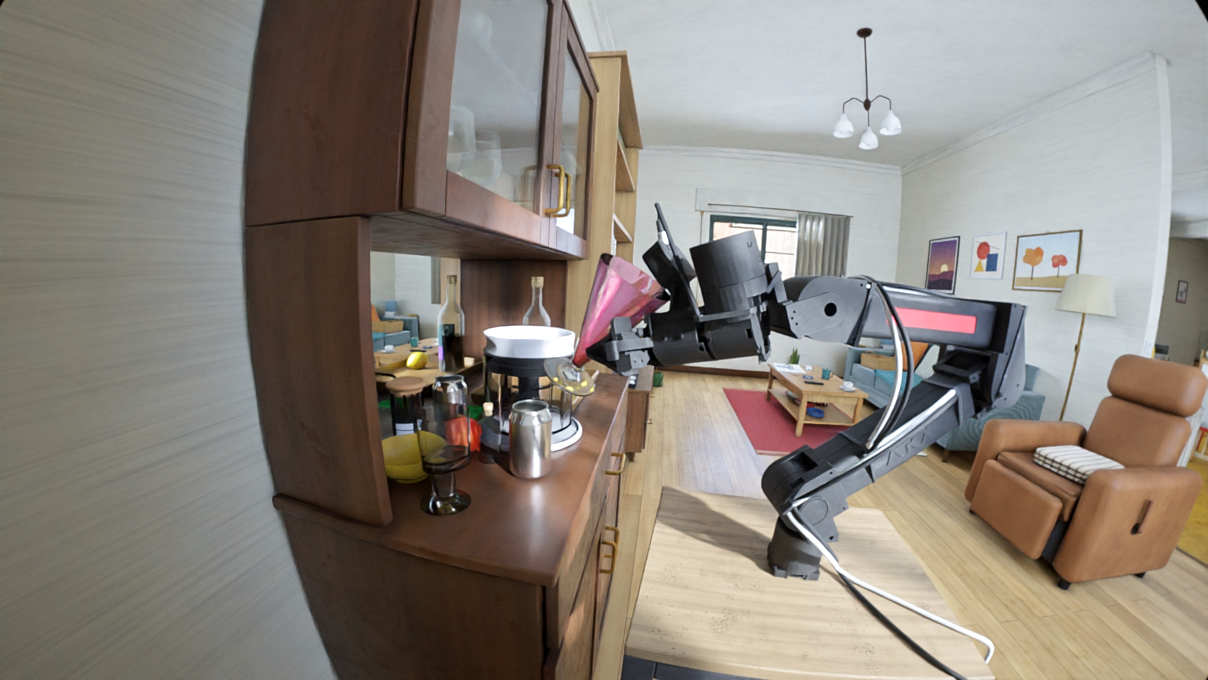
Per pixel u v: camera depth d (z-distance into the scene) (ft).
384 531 1.343
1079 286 5.522
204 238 1.130
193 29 0.879
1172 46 3.109
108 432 0.824
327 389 1.290
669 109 11.888
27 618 0.495
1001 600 3.658
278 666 1.391
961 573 4.318
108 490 0.809
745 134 13.344
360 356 1.235
